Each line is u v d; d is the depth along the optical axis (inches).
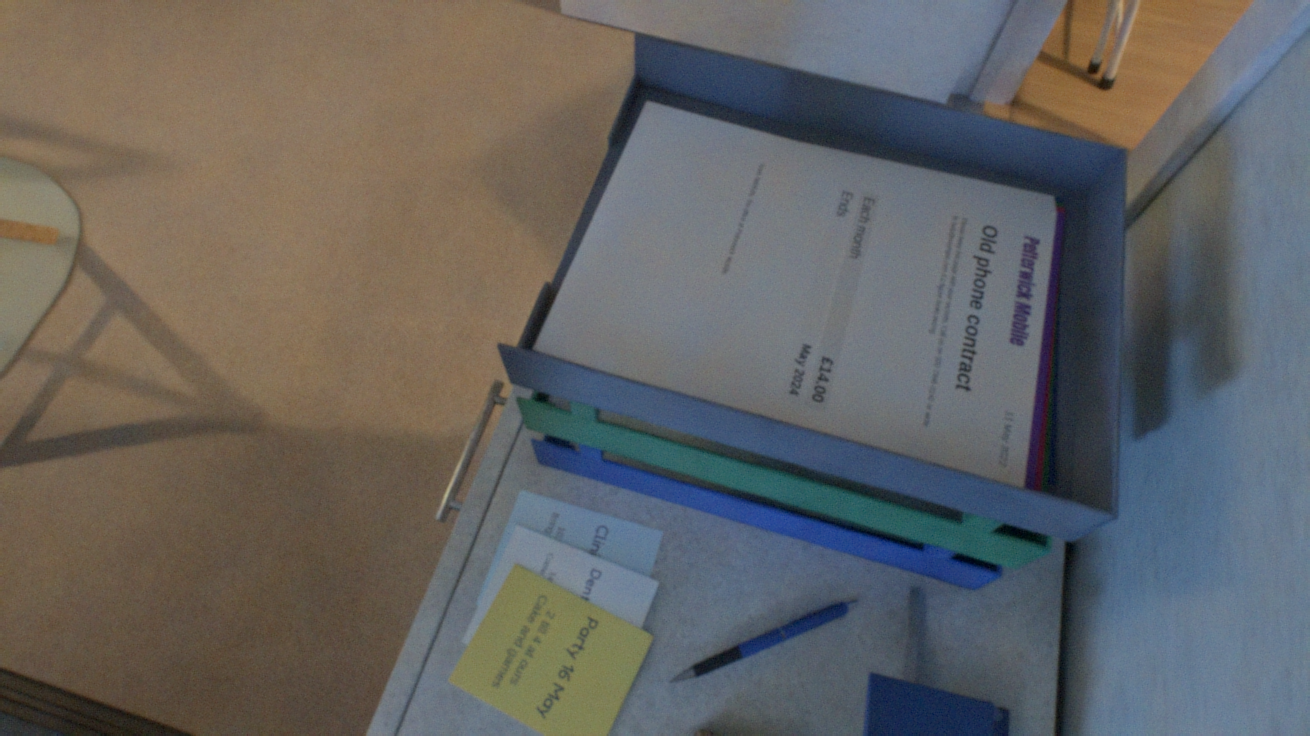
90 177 63.65
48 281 58.54
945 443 18.24
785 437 17.00
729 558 22.93
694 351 19.08
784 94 21.90
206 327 57.90
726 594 22.46
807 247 20.60
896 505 18.82
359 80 69.49
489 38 72.43
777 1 66.09
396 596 49.79
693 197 21.20
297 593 49.65
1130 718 19.07
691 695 21.22
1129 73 73.47
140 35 70.98
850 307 19.82
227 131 66.33
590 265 20.10
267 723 46.28
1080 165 21.15
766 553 23.03
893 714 19.14
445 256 61.47
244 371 56.42
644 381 18.67
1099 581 22.24
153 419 54.53
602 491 23.70
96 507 51.63
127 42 70.53
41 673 47.04
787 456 17.90
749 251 20.47
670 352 19.05
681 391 18.59
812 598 22.50
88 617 48.56
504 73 70.52
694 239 20.58
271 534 51.26
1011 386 18.97
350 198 63.66
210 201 63.02
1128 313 24.89
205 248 60.99
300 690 47.14
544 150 66.67
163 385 55.70
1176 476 19.88
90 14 71.94
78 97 67.42
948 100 71.04
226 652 47.94
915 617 22.08
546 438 23.74
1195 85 23.29
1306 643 14.38
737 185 21.45
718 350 19.12
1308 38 19.32
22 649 47.60
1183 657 17.71
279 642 48.31
